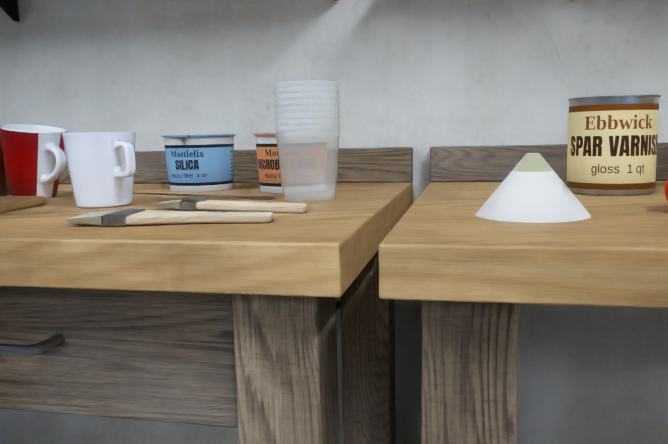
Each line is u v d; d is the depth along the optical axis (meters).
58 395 0.638
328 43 1.102
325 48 1.104
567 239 0.495
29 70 1.229
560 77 1.031
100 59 1.195
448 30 1.057
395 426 1.131
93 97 1.209
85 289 0.614
